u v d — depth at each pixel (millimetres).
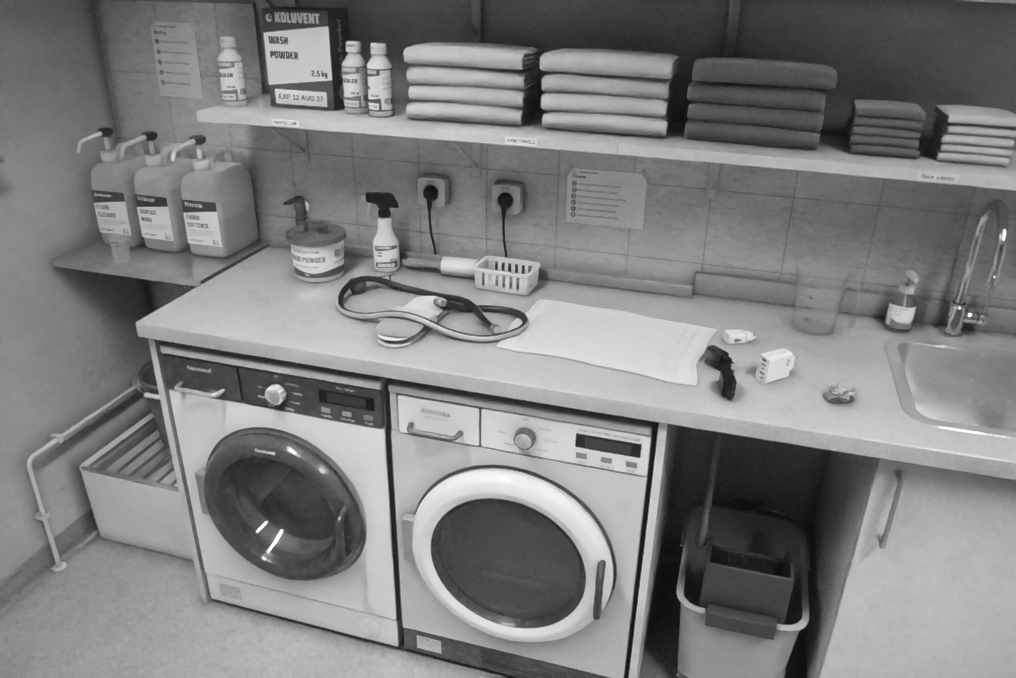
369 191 2304
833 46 1821
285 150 2325
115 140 2468
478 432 1793
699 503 2261
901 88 1816
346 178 2307
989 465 1454
